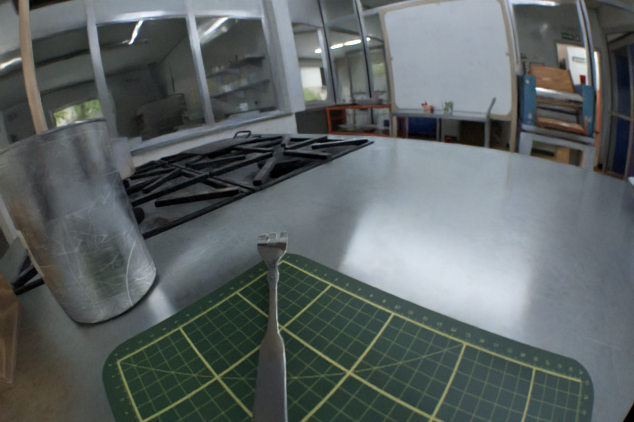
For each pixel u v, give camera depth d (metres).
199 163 0.621
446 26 1.421
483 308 0.105
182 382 0.108
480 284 0.123
